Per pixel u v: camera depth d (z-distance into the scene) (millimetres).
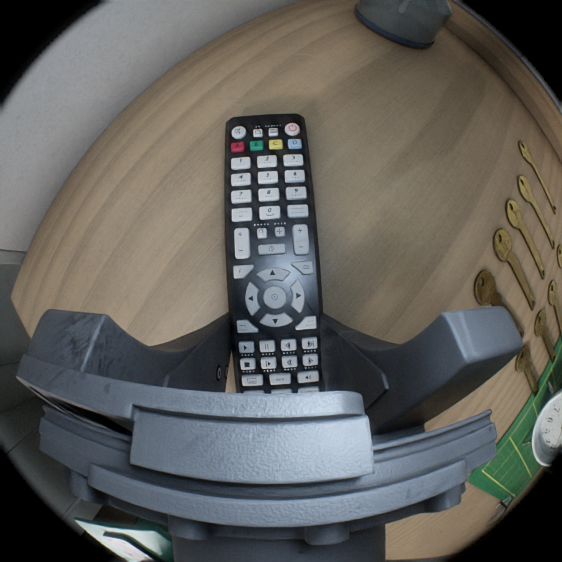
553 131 146
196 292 157
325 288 159
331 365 114
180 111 156
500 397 165
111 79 117
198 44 151
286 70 158
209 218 157
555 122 130
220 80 157
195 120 157
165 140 156
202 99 157
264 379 136
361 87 160
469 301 163
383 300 161
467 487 166
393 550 165
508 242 162
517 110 166
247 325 135
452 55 163
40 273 153
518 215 162
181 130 156
